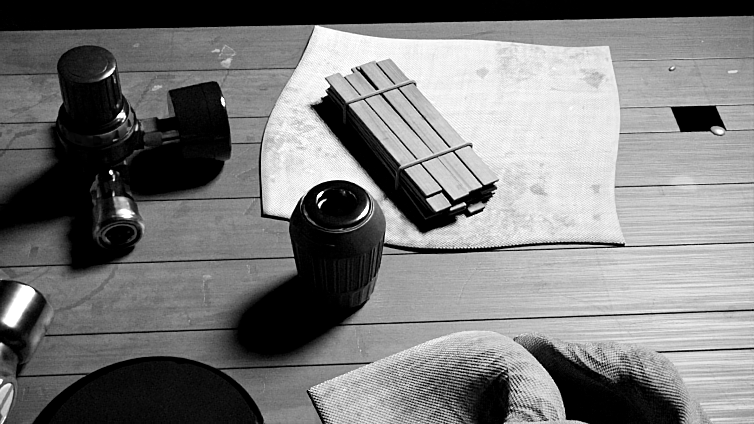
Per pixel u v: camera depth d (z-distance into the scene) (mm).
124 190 481
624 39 612
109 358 436
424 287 468
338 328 450
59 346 441
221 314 455
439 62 590
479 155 533
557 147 538
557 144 540
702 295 467
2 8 2142
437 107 561
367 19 2049
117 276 470
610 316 457
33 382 427
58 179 516
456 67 587
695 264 481
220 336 446
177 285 467
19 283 424
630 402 391
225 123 498
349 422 414
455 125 550
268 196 507
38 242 484
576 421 379
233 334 447
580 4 648
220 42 603
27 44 598
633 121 556
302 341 445
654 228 498
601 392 408
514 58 594
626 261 482
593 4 649
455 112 558
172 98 498
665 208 508
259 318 453
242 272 473
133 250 482
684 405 366
